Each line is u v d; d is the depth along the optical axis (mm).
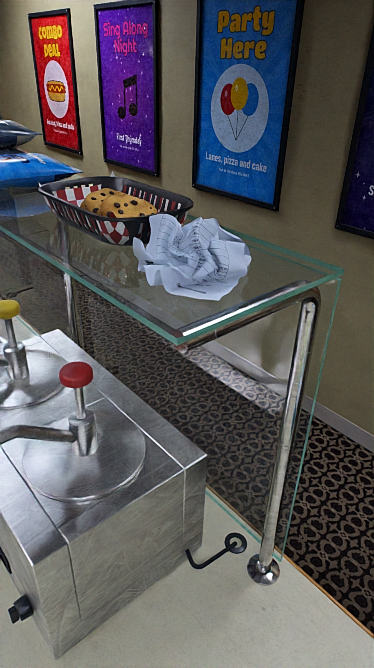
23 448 740
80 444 701
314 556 1842
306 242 2260
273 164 2252
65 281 1078
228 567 834
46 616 627
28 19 3574
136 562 725
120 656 705
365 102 1815
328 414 2501
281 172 2222
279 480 697
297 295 507
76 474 685
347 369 2313
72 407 830
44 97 3793
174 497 721
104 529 634
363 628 748
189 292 466
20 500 651
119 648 715
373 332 2132
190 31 2401
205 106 2472
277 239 2394
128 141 3099
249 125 2288
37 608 650
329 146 2008
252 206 2454
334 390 2421
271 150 2235
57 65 3483
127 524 666
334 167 2021
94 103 3284
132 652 710
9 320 834
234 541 880
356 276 2107
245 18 2115
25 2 3570
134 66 2811
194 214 2833
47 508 641
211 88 2400
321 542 1897
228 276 471
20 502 648
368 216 1961
